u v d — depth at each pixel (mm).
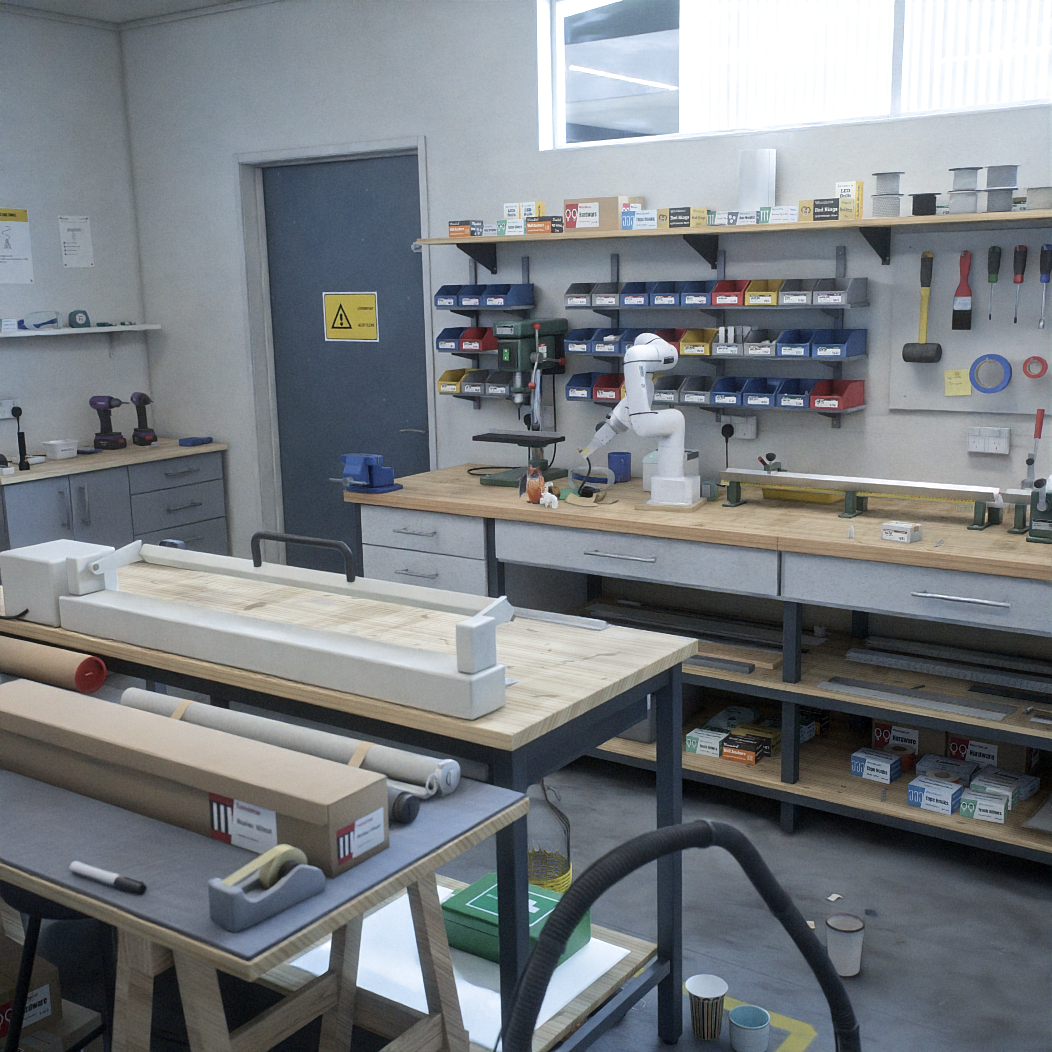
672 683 2592
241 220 5442
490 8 4566
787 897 1837
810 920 3263
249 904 1664
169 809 1984
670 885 2679
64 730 2103
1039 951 3104
